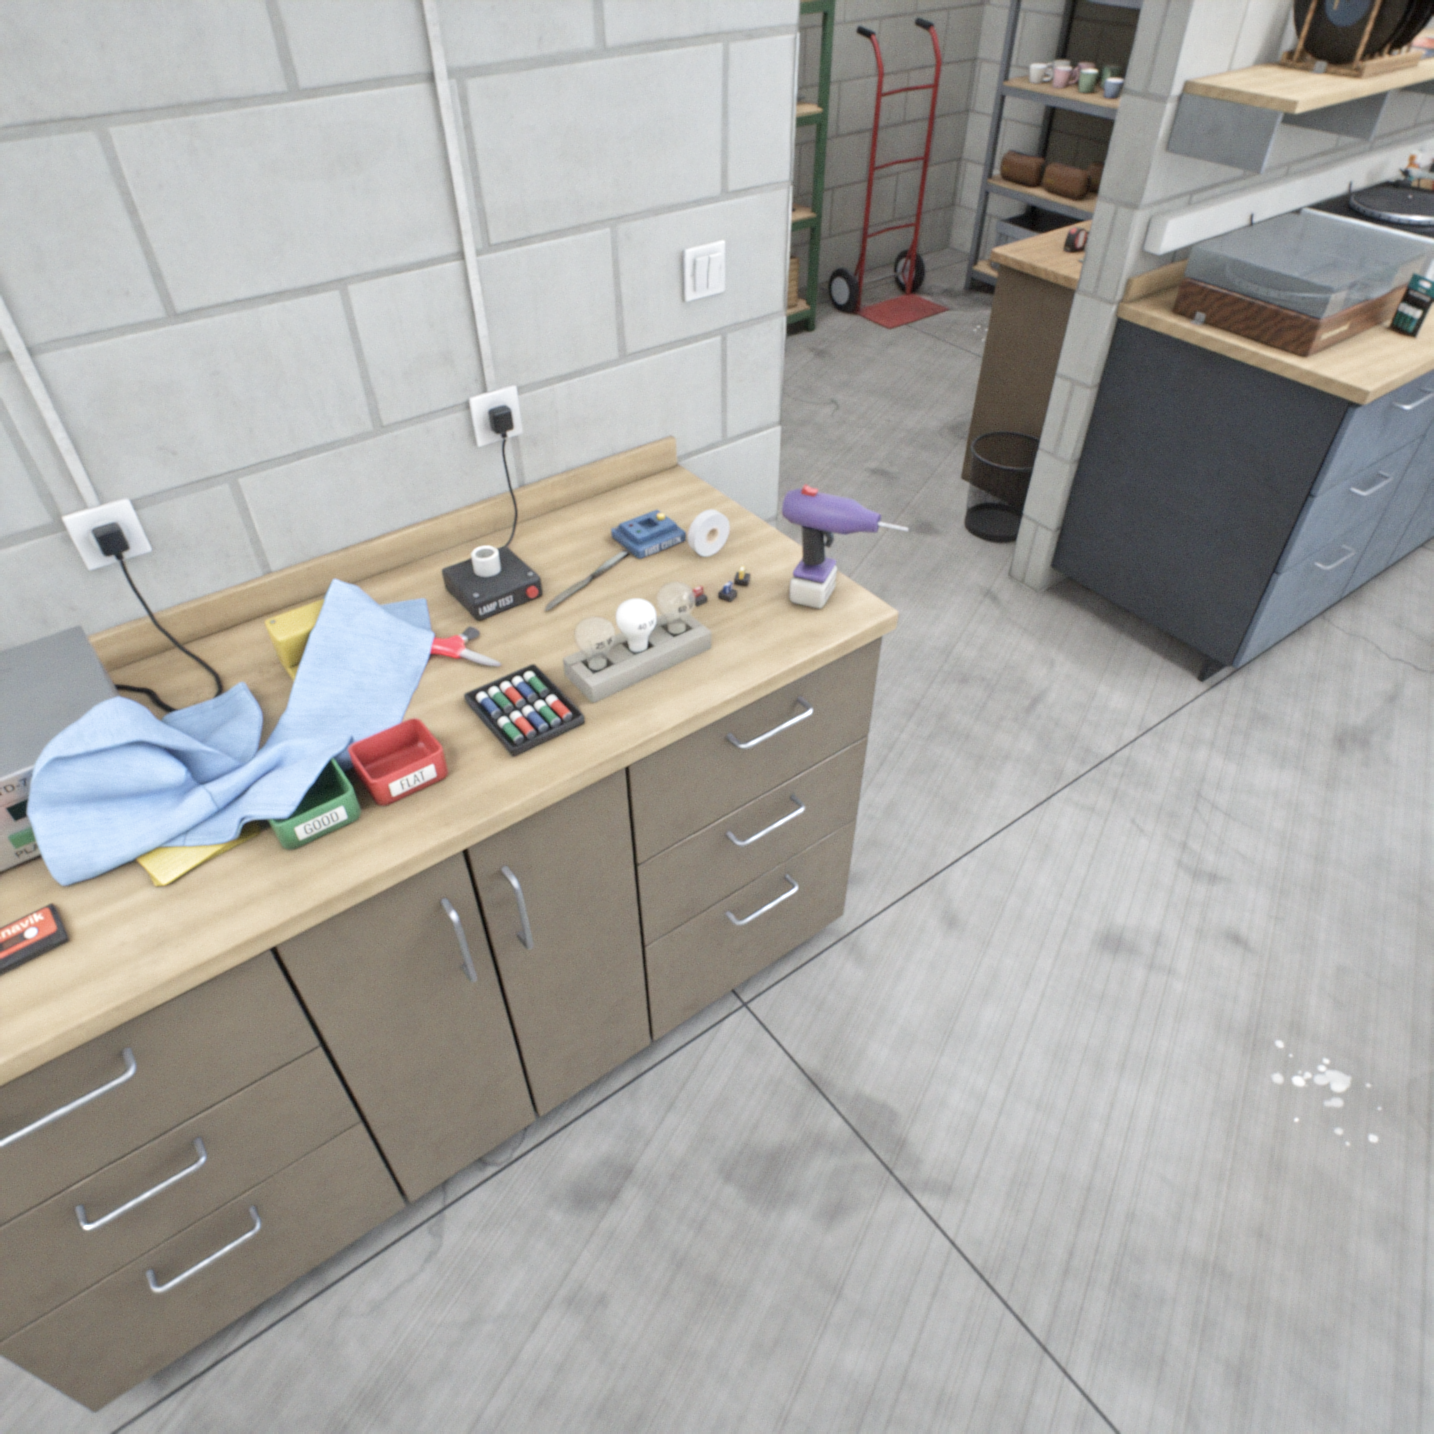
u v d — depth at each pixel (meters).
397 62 1.281
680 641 1.466
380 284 1.419
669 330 1.761
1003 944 2.178
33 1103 1.084
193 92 1.171
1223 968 2.132
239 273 1.303
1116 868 2.333
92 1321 1.347
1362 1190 1.790
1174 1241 1.727
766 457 2.082
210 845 1.212
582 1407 1.550
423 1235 1.737
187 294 1.280
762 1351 1.606
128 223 1.202
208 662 1.482
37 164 1.122
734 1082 1.944
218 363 1.347
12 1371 1.587
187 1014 1.148
